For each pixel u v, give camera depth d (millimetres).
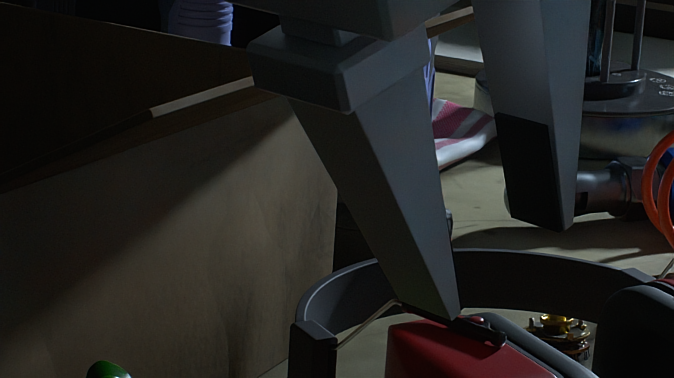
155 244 602
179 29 814
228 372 671
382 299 698
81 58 771
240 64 734
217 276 648
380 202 366
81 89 775
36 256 537
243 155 648
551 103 397
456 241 895
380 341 748
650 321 614
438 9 331
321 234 725
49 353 554
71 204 549
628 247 911
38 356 548
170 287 617
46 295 546
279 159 676
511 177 417
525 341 563
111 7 2820
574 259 714
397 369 547
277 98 665
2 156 806
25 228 528
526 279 720
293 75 340
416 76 354
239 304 669
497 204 968
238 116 639
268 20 2693
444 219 375
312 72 335
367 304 692
